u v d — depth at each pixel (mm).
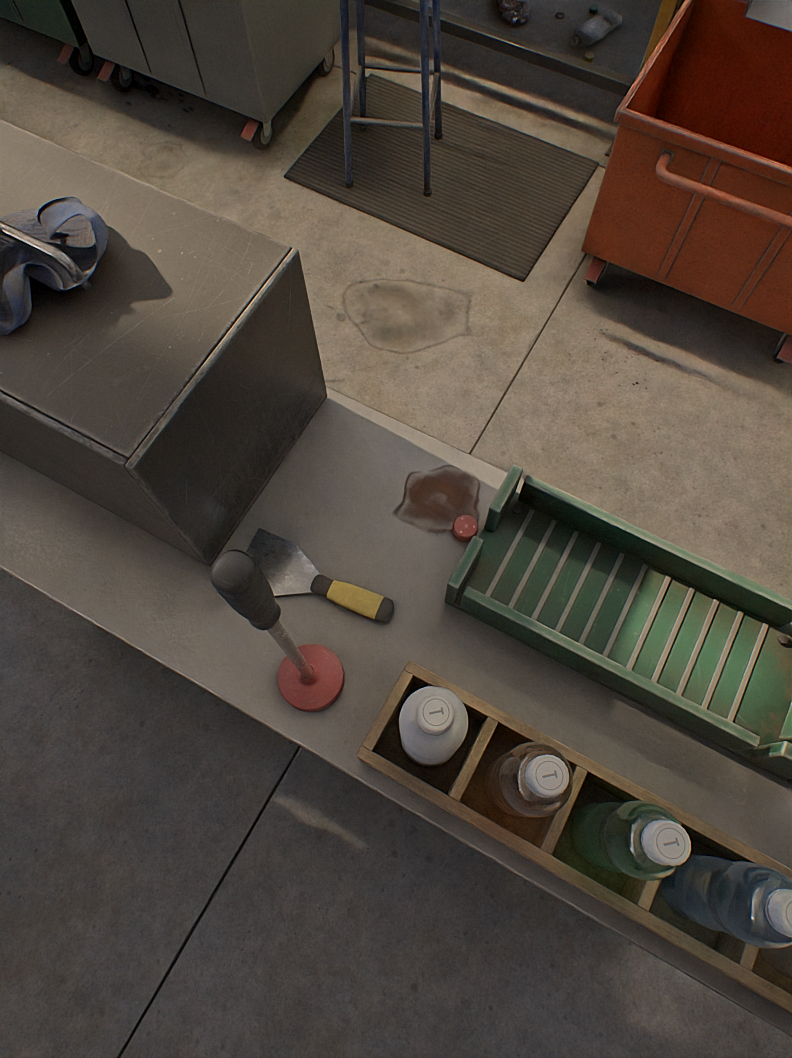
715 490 1829
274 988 1433
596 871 727
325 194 2210
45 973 1447
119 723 1629
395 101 2353
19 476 914
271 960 1451
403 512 890
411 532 880
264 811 1556
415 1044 1396
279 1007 1421
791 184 1514
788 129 1885
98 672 1672
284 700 806
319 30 2180
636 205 1759
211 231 711
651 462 1860
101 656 1686
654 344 1997
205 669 820
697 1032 1398
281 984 1435
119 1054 1400
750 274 1762
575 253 2120
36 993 1434
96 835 1542
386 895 1493
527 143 2277
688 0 1701
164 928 1474
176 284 687
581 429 1899
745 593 792
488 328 2023
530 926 1469
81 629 1711
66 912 1487
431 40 2474
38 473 916
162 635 835
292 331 769
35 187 736
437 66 2054
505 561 850
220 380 681
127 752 1605
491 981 1433
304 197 2213
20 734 1622
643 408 1921
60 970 1448
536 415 1916
